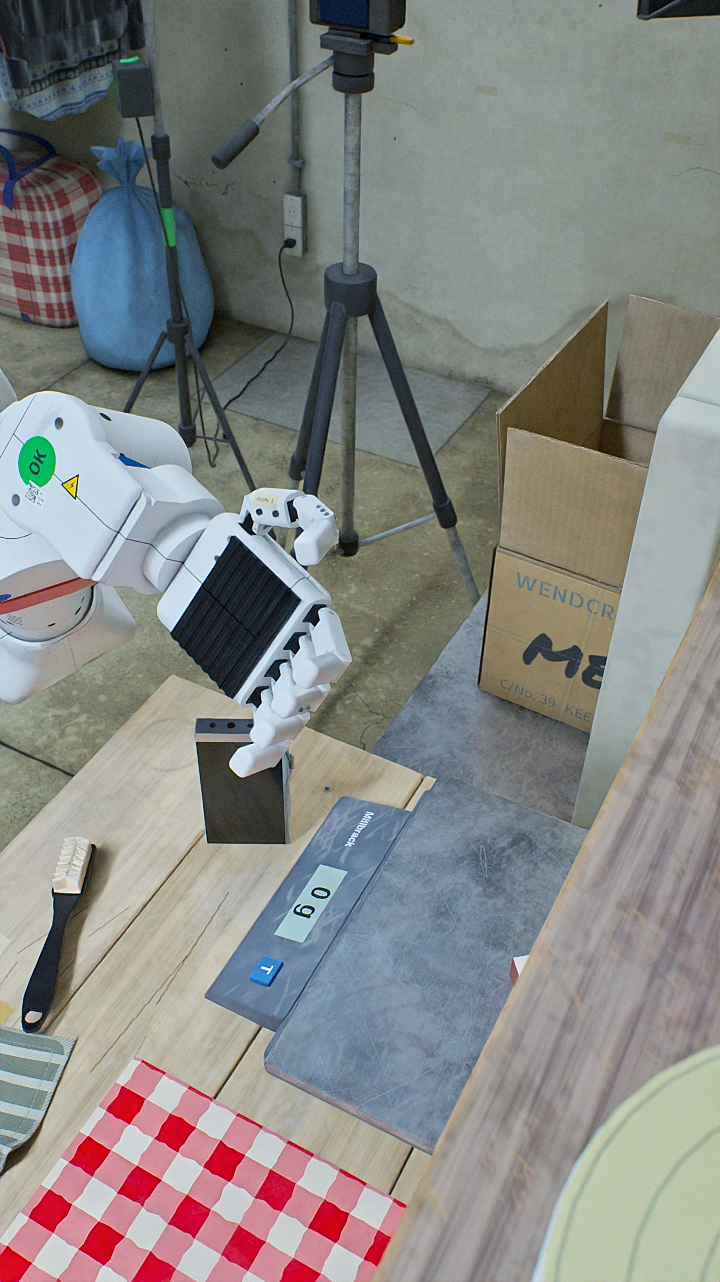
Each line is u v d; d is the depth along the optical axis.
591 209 2.876
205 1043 0.849
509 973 0.841
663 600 0.861
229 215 3.402
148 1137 0.795
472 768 1.163
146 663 2.436
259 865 0.971
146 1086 0.822
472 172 2.966
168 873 0.964
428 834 0.938
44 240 3.364
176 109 3.275
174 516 0.655
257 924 0.902
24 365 3.380
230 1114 0.808
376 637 2.511
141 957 0.902
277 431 3.134
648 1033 0.339
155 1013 0.867
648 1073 0.329
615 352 3.072
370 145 3.057
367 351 3.454
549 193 2.903
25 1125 0.796
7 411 0.696
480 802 0.964
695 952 0.360
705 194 2.724
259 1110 0.812
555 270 3.016
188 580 0.660
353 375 1.913
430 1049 0.797
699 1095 0.218
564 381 1.161
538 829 0.944
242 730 0.898
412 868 0.912
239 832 0.975
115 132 3.421
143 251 3.152
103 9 2.949
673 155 2.707
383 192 3.120
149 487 0.642
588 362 1.209
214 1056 0.842
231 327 3.584
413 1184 0.775
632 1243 0.198
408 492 2.928
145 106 2.225
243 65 3.096
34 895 0.944
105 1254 0.738
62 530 0.650
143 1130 0.798
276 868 0.969
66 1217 0.754
